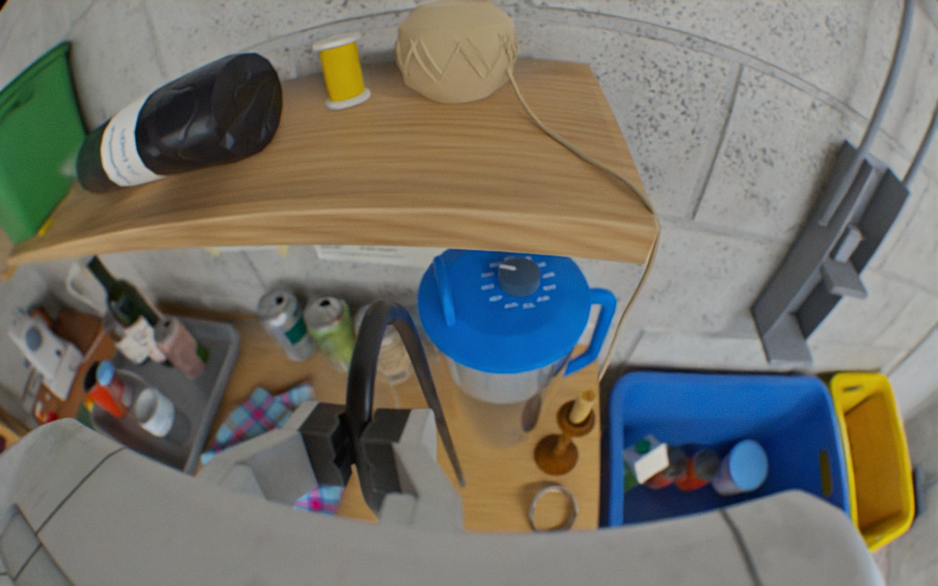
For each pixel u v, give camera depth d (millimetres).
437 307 303
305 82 252
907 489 321
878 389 518
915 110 125
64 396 581
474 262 328
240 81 132
